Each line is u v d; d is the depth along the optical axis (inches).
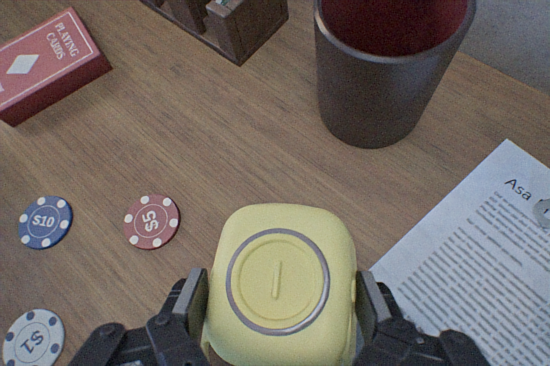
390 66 6.36
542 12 9.73
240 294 6.41
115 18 12.57
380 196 9.06
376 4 8.44
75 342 8.58
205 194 9.64
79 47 11.20
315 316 6.11
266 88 10.71
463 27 6.32
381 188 9.13
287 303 6.32
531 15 9.98
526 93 9.65
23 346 8.55
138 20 12.40
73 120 11.10
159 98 11.03
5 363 8.45
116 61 11.81
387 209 8.91
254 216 7.03
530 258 8.07
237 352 6.17
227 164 9.91
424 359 5.00
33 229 9.70
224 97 10.76
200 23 11.03
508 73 11.83
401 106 7.62
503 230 8.36
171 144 10.36
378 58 6.30
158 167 10.13
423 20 8.23
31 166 10.64
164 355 4.43
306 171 9.55
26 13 13.21
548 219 8.25
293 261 6.58
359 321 6.60
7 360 8.47
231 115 10.49
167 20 12.24
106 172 10.26
